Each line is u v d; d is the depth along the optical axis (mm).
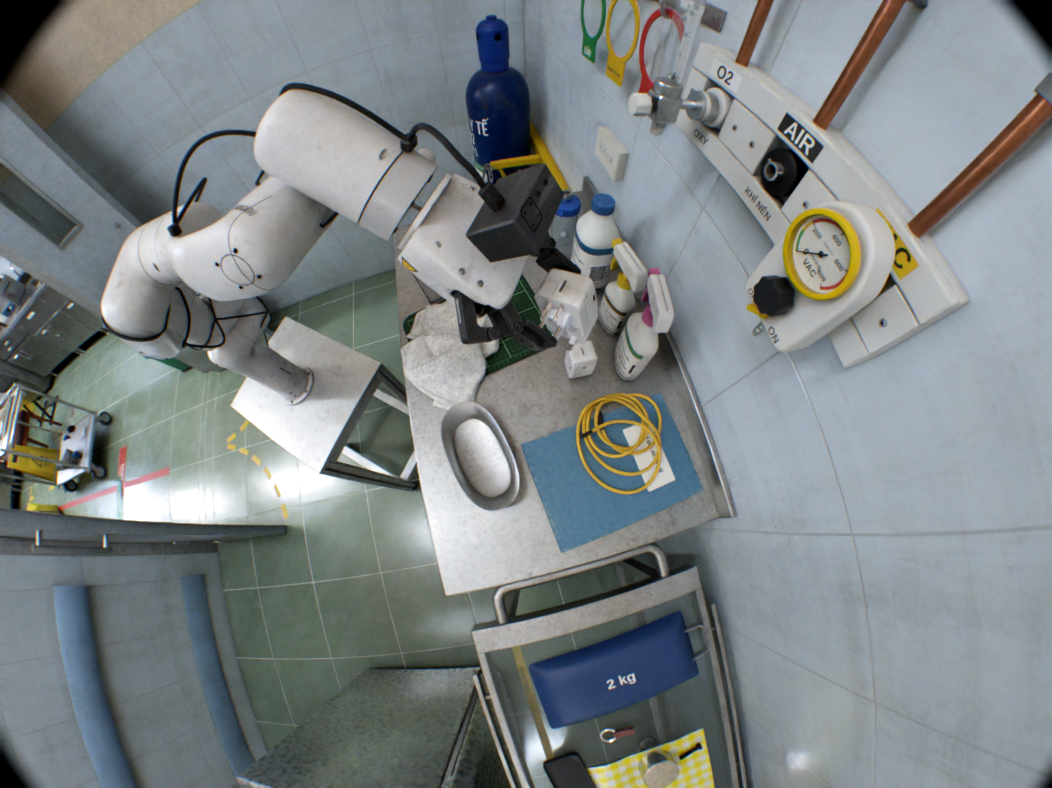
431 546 1402
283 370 718
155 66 368
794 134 192
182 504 1406
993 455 124
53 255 470
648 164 507
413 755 619
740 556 541
